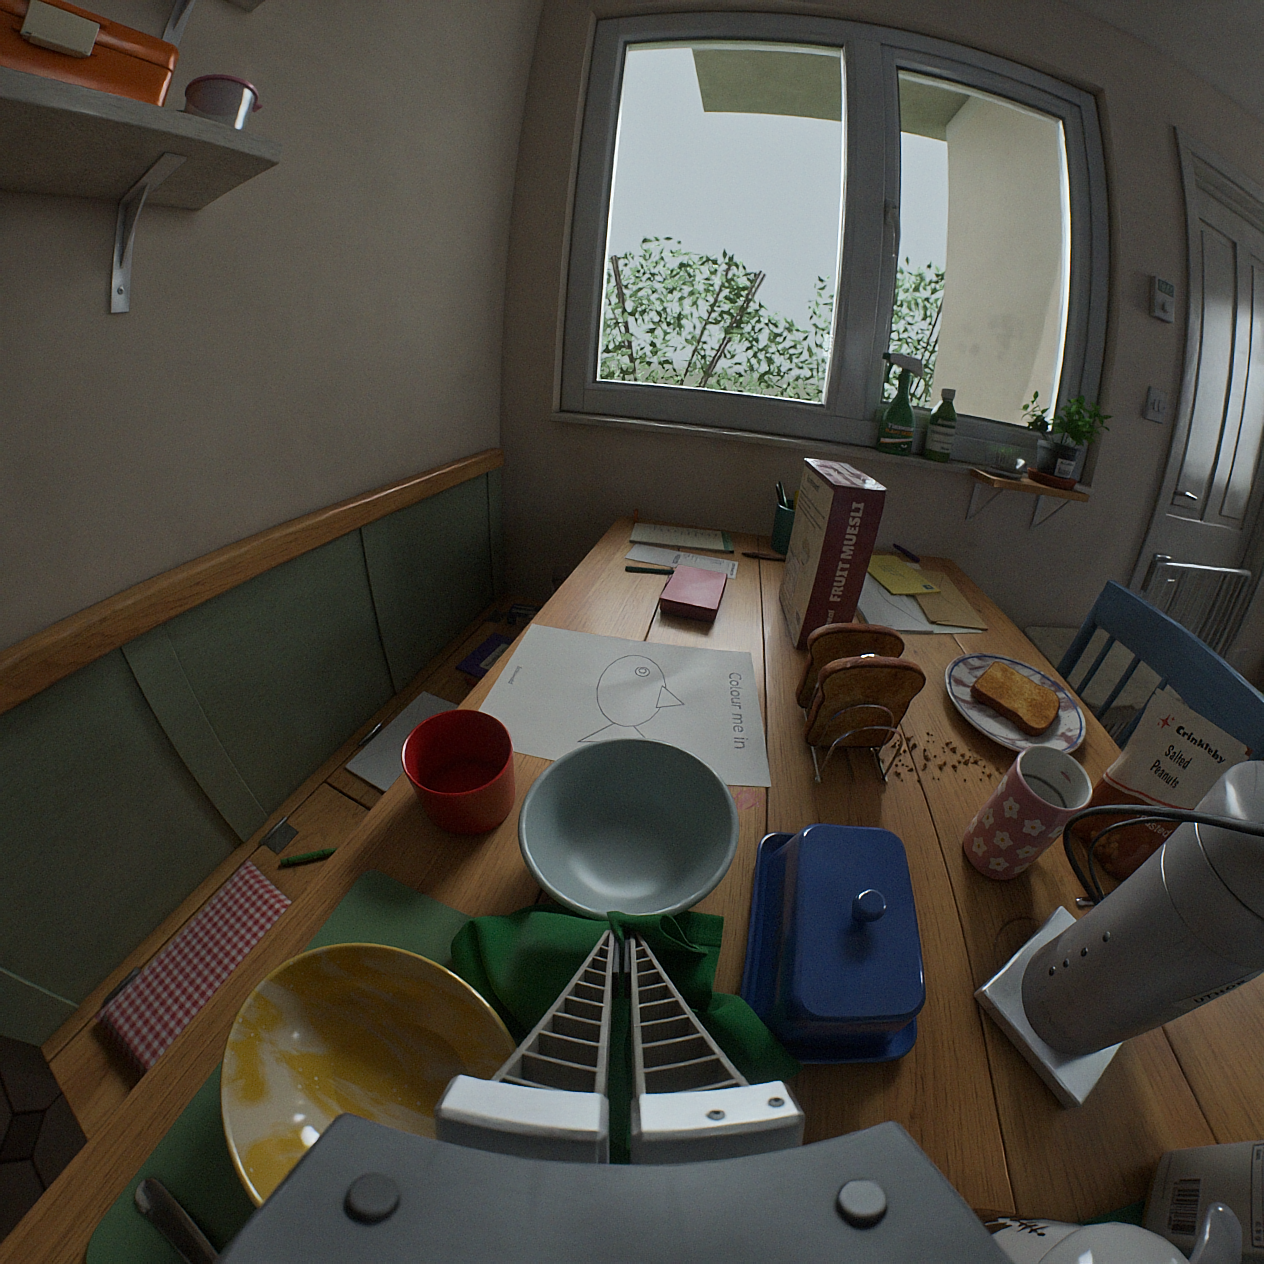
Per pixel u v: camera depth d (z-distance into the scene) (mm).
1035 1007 78
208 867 261
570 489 1061
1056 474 703
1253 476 618
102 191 150
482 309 895
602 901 210
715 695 447
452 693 744
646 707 424
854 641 384
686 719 410
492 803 257
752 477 956
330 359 530
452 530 876
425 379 755
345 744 566
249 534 430
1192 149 397
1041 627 844
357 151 462
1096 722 334
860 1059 92
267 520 458
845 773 337
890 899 169
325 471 553
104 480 234
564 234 907
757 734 391
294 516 503
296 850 359
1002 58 565
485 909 201
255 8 196
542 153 859
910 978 116
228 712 363
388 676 691
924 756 345
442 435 836
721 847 223
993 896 184
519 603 1095
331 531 537
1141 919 61
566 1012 58
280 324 433
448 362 815
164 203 226
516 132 837
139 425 270
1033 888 177
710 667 496
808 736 361
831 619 515
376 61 415
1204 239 524
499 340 990
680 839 263
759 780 334
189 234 274
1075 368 754
